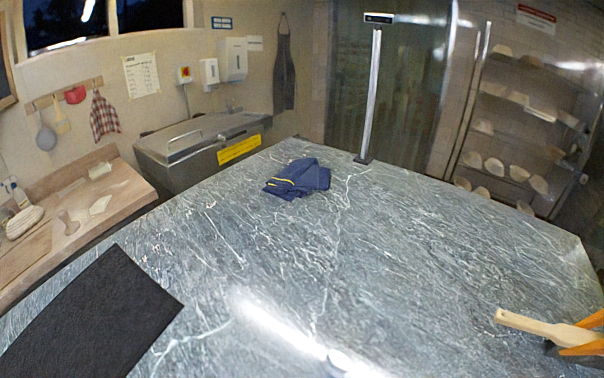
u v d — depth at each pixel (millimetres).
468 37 1327
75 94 608
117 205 579
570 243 352
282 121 2262
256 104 1842
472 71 1435
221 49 1246
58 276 268
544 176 1376
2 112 289
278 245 427
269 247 421
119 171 793
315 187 587
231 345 251
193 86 1249
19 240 338
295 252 412
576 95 853
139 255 371
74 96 607
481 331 240
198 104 1341
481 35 1243
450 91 1697
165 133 949
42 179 558
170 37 953
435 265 373
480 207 529
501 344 209
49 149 563
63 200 579
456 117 1784
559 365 127
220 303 309
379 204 545
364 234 454
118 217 559
